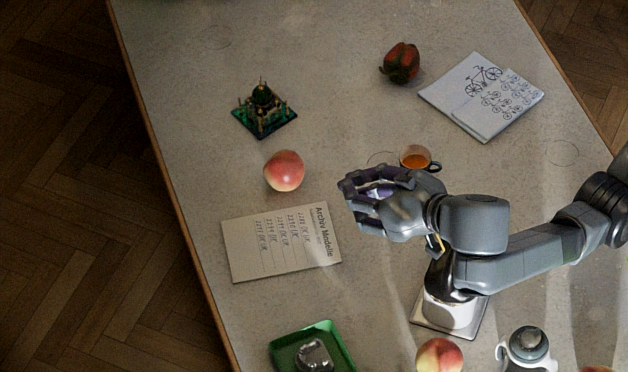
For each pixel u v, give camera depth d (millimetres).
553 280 2361
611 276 2378
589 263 2391
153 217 3398
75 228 3351
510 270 1792
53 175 3450
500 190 2474
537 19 3983
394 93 2599
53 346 3128
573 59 3893
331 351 2224
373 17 2725
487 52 2692
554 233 1941
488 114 2569
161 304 3237
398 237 1808
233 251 2324
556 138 2567
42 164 3469
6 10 3818
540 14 3998
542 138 2563
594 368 2173
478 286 1745
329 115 2548
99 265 3288
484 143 2531
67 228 3348
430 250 1869
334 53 2651
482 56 2673
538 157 2533
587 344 2285
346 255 2350
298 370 2189
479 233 1718
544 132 2573
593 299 2344
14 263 3264
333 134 2520
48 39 3757
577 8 4030
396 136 2531
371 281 2321
